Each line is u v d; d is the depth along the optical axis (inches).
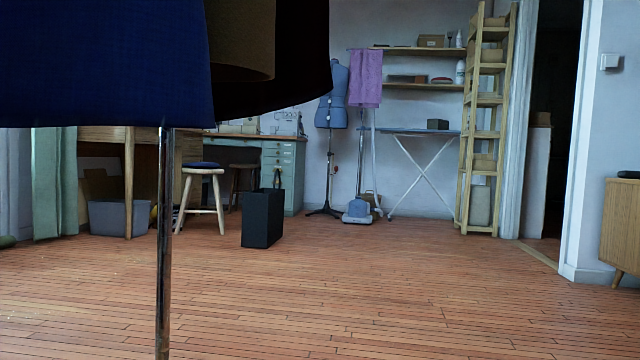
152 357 43.61
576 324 58.97
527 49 120.00
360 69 137.18
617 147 78.42
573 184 83.78
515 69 122.23
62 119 10.69
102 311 54.98
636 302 70.30
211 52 11.13
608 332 56.62
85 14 7.46
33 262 75.55
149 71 7.81
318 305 61.22
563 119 228.66
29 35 7.33
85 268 73.52
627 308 66.96
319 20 23.02
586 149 79.78
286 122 150.18
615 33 77.16
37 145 85.55
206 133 146.15
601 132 78.63
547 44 227.23
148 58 7.80
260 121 168.08
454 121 157.59
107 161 117.12
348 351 47.21
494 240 121.08
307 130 165.66
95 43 7.49
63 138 91.64
